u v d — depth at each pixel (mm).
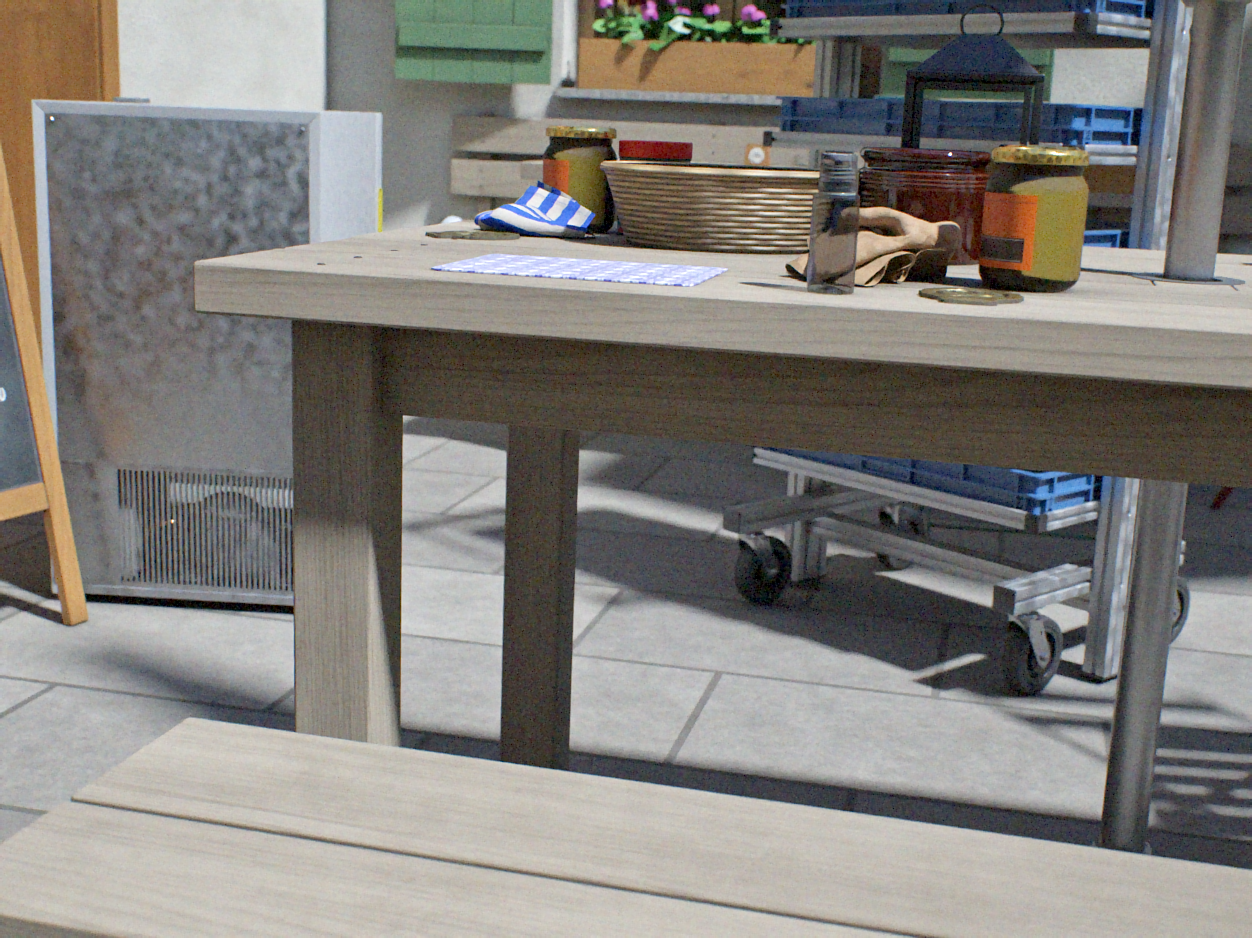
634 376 1219
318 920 842
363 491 1270
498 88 5120
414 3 4968
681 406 1215
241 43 4658
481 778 1029
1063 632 2859
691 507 3666
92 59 3947
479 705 2393
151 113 2601
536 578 1858
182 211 2633
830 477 2734
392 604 1336
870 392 1178
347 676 1308
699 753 2246
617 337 1140
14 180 4067
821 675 2584
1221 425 1125
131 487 2773
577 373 1229
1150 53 2392
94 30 3930
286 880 884
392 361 1263
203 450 2720
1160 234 2441
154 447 2724
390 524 1315
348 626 1298
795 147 2703
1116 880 925
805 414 1193
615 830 962
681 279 1202
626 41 4933
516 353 1237
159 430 2717
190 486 2733
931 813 2081
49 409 2647
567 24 5067
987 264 1234
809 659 2659
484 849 930
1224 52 1327
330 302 1186
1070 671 2653
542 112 5102
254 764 1036
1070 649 2766
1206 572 3293
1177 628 2811
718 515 3602
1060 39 2489
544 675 1881
